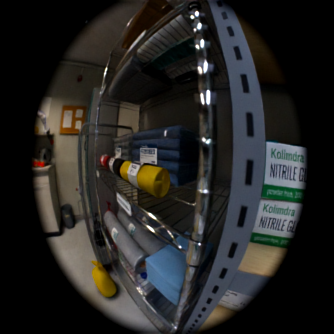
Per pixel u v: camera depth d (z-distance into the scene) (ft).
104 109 4.118
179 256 1.299
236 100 0.291
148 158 1.454
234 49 0.251
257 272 0.208
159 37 0.850
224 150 1.701
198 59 0.390
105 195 4.473
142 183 0.941
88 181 3.794
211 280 0.340
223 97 1.629
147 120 3.096
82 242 3.157
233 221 0.309
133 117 3.673
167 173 0.968
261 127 0.237
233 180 0.317
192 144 1.415
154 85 1.930
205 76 0.380
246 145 0.281
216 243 1.753
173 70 1.498
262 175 0.242
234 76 0.280
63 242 2.419
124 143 2.031
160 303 1.552
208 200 0.412
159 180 0.900
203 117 0.402
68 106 3.666
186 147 1.306
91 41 2.659
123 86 1.797
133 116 3.674
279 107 0.885
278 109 0.906
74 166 4.481
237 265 0.269
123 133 4.258
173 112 2.434
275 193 0.310
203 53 0.369
